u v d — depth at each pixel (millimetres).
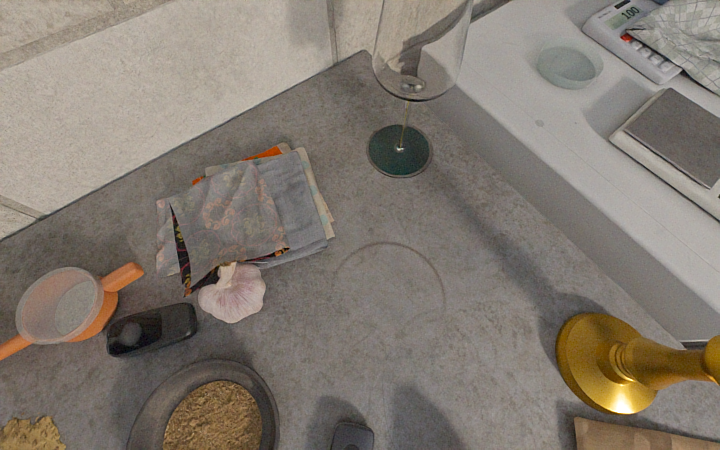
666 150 362
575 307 304
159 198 343
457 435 261
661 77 425
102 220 332
